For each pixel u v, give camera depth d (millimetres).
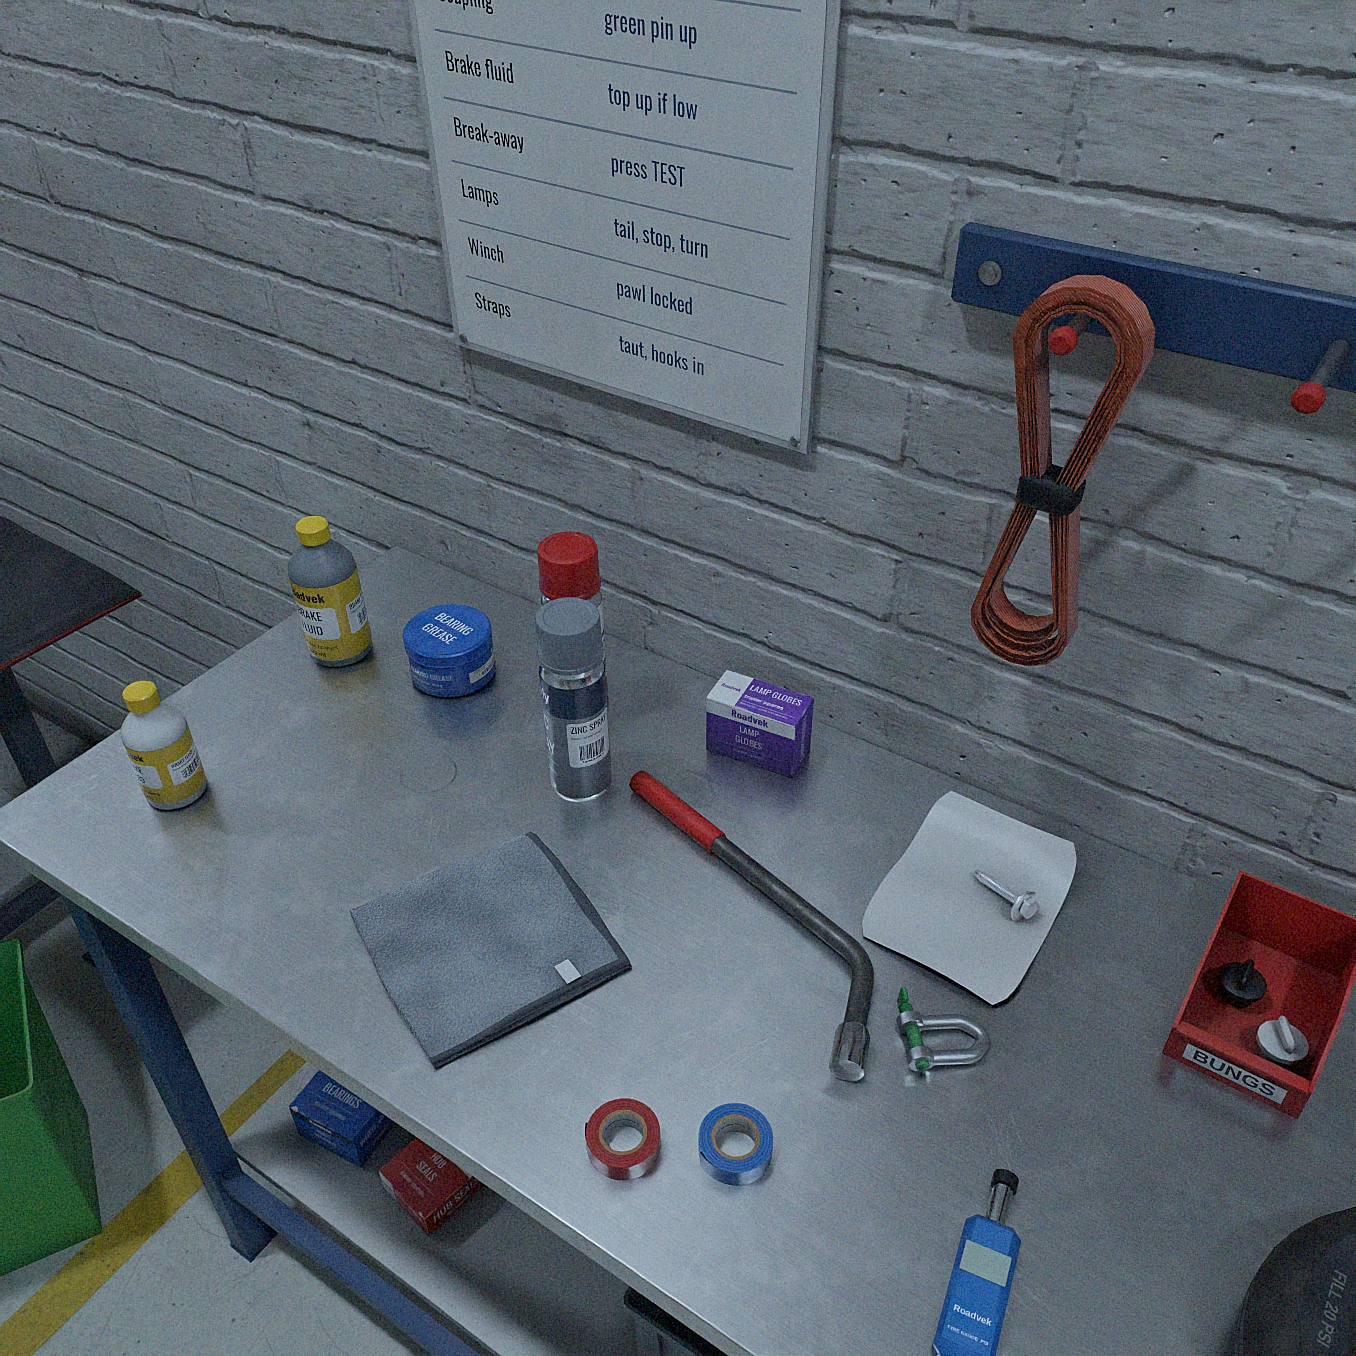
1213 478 968
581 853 1217
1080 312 888
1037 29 867
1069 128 889
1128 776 1170
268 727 1365
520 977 1093
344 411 1549
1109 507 1030
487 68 1135
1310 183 825
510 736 1348
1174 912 1154
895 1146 980
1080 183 905
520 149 1163
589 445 1336
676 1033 1060
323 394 1554
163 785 1246
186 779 1256
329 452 1615
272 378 1597
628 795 1277
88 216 1631
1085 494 1036
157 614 2167
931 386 1062
